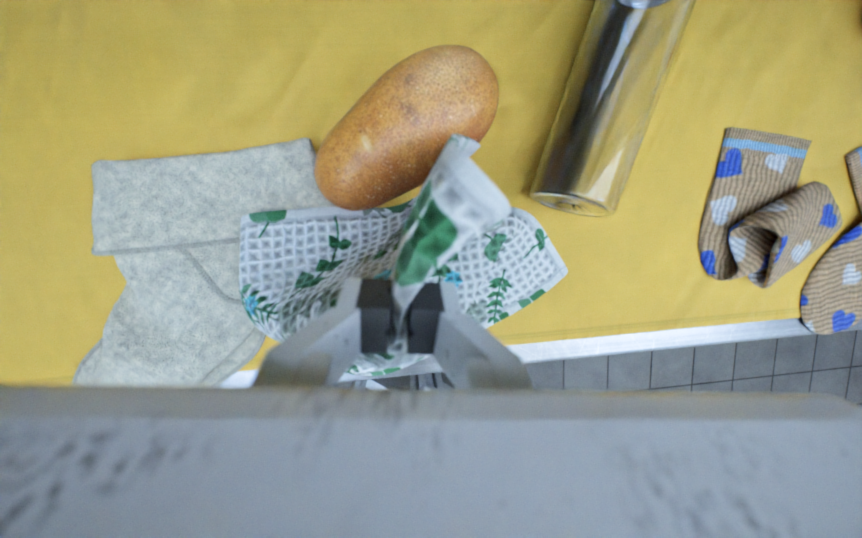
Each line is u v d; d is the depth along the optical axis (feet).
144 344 0.666
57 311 0.721
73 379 0.714
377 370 0.786
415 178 0.607
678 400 0.181
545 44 0.722
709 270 0.833
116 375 0.673
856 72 0.795
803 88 0.790
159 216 0.629
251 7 0.661
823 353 4.457
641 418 0.165
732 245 0.802
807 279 0.876
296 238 0.643
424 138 0.555
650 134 0.775
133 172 0.620
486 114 0.579
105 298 0.726
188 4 0.650
